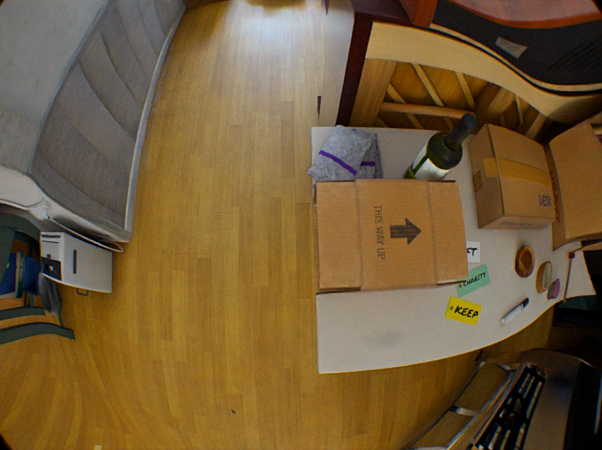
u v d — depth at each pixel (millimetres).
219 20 1841
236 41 1778
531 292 697
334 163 750
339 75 739
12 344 1297
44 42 548
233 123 1635
